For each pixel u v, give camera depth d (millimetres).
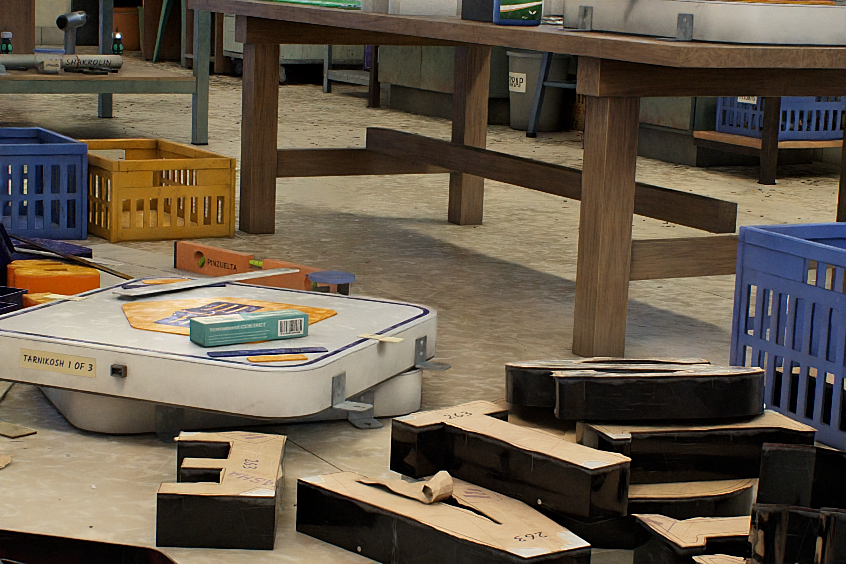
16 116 6328
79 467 2140
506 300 3299
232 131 6124
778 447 1699
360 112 7059
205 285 2630
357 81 7685
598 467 1808
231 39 8609
